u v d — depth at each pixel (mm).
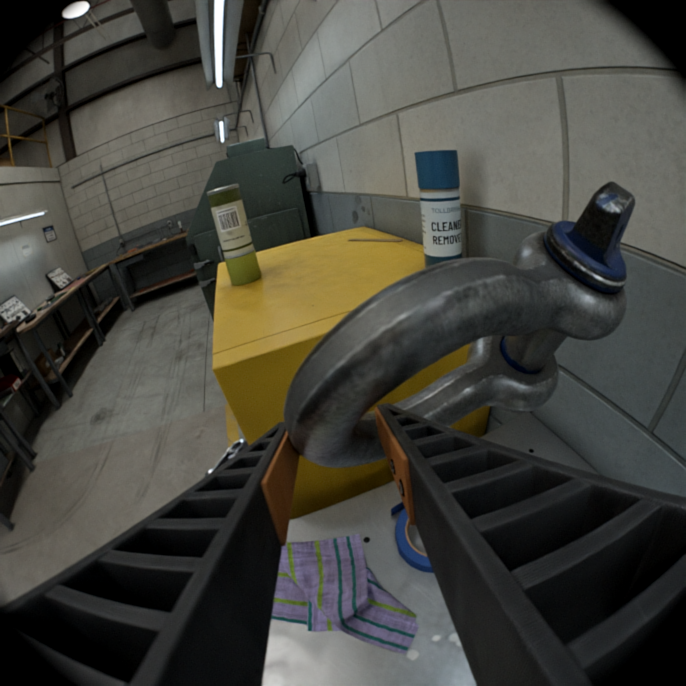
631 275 251
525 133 313
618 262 72
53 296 2816
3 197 1992
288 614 280
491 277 61
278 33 989
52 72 2367
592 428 357
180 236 4180
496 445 52
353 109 718
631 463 289
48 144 3050
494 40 264
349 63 625
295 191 1329
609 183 61
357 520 387
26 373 1977
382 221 819
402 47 431
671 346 217
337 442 77
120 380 2594
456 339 61
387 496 413
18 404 2045
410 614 261
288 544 356
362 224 955
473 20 267
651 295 231
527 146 321
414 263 563
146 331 3531
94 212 3901
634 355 271
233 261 591
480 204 457
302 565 329
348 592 286
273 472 66
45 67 2226
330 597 283
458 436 62
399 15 381
